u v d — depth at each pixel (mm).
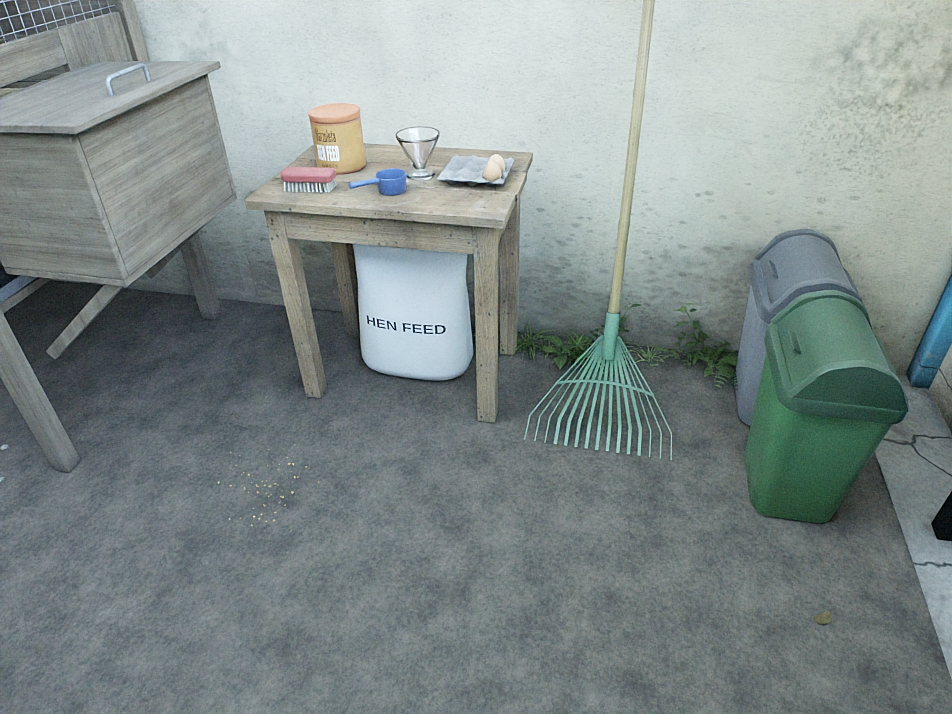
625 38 1514
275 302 2253
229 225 2102
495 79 1640
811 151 1567
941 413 1730
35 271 1351
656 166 1680
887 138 1506
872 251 1678
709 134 1601
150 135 1325
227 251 2168
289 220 1514
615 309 1563
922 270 1675
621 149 1675
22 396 1468
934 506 1475
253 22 1686
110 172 1229
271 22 1676
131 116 1263
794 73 1473
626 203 1475
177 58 1793
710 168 1651
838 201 1623
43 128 1109
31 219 1264
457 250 1461
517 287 1880
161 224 1396
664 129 1620
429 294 1728
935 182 1538
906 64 1404
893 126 1488
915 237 1628
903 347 1819
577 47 1551
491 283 1491
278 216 1512
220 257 2191
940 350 1740
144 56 1704
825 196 1623
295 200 1460
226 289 2271
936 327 1721
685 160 1654
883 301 1752
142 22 1750
